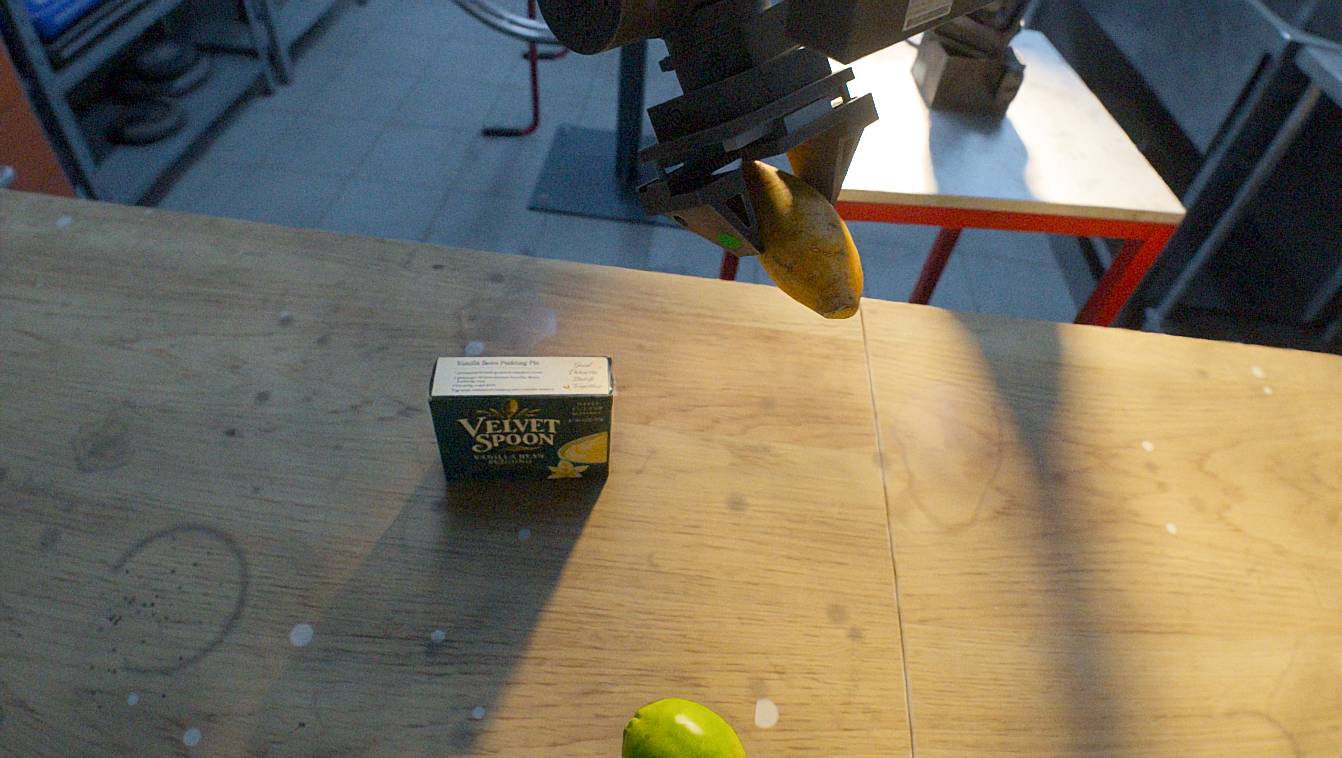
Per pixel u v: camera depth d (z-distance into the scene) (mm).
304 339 550
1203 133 1453
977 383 576
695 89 357
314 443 486
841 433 531
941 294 1938
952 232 1239
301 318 565
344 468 475
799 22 250
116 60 2154
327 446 485
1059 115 838
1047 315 1914
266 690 370
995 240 2130
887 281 1958
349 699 373
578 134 2322
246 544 429
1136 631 433
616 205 2076
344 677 381
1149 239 741
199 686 365
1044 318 1905
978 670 412
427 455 488
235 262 602
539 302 600
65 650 365
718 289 629
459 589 425
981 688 404
